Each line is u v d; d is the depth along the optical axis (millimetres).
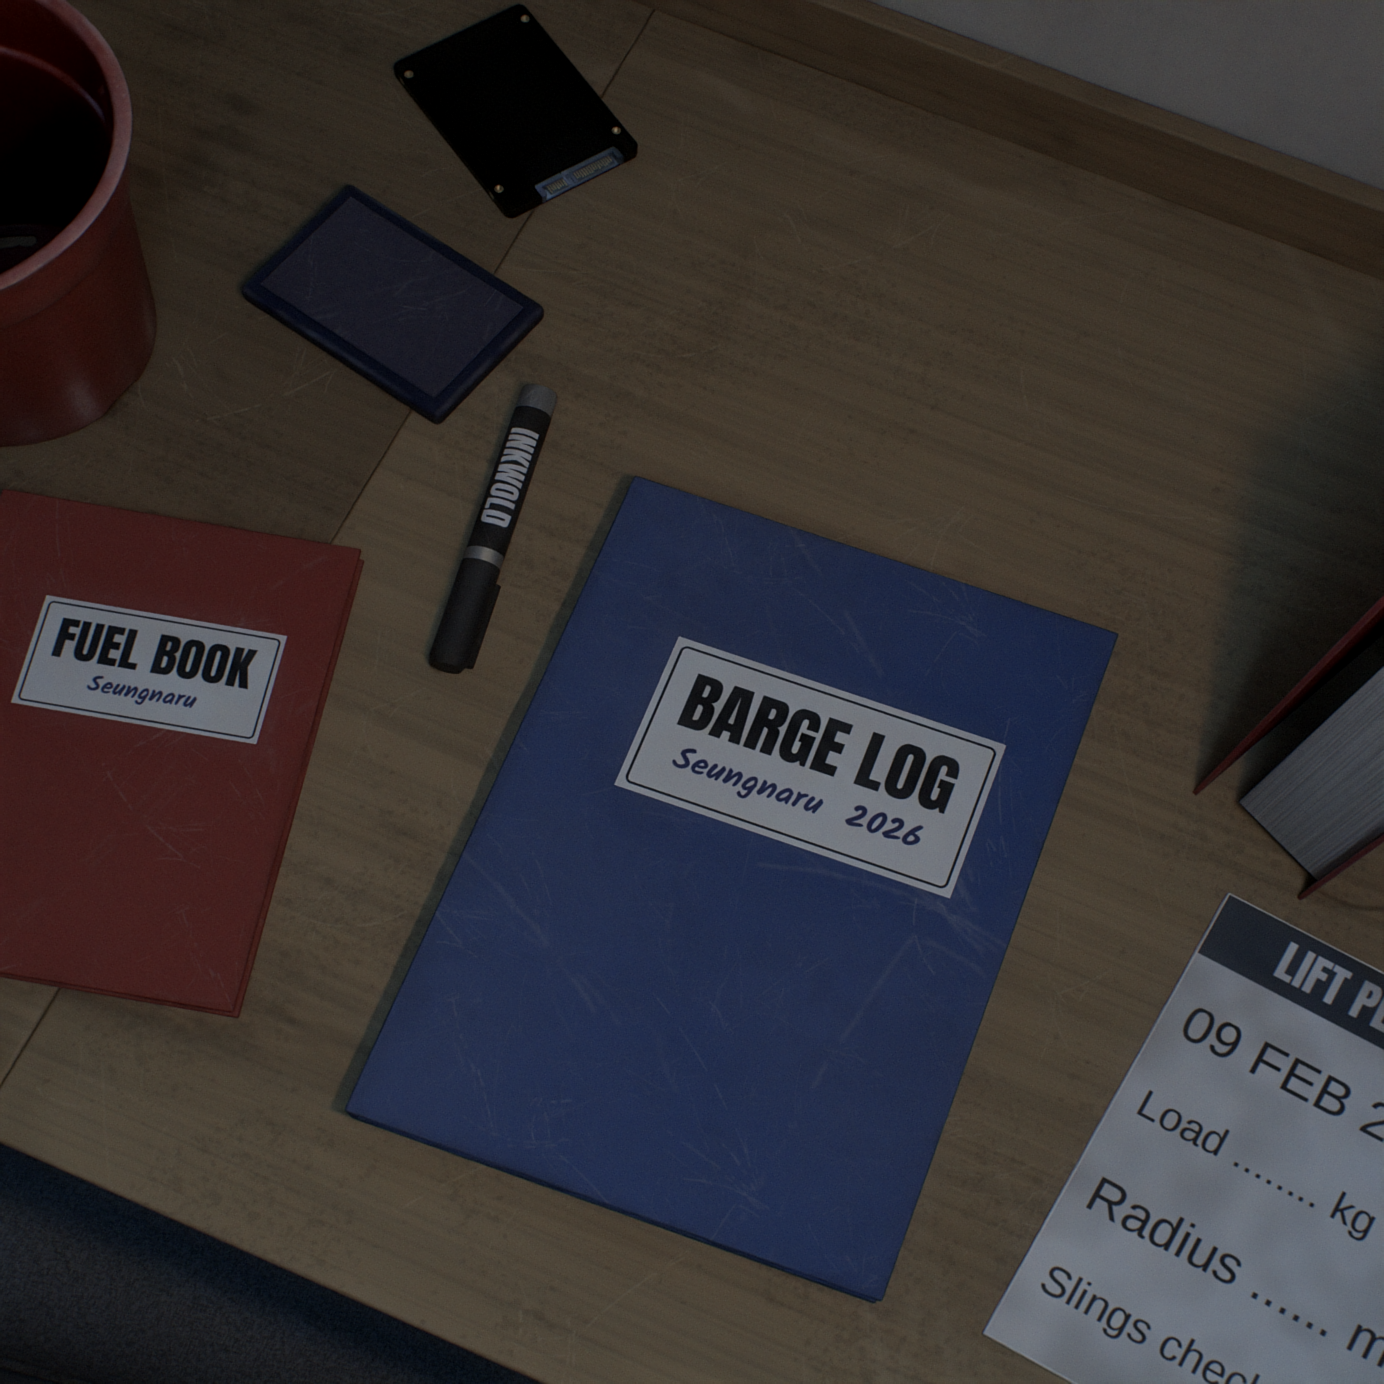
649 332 949
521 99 980
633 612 878
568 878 837
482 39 991
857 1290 787
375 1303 800
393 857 860
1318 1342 805
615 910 834
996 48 950
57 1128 817
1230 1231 818
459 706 884
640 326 949
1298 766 807
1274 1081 839
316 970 843
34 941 828
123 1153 815
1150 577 917
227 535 891
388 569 904
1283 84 899
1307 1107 836
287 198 965
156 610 878
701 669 870
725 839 846
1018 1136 831
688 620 878
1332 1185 826
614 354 944
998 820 853
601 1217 814
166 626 875
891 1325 804
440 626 882
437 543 909
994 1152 829
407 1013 816
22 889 835
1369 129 903
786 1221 795
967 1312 807
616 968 826
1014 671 876
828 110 993
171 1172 813
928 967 831
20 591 878
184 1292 1055
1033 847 850
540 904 833
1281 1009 850
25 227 951
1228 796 884
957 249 970
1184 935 862
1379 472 939
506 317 934
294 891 853
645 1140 803
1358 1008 851
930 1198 821
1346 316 966
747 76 998
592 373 940
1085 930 861
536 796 849
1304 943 859
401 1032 814
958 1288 810
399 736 878
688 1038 817
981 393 945
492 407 932
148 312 911
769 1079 813
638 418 933
